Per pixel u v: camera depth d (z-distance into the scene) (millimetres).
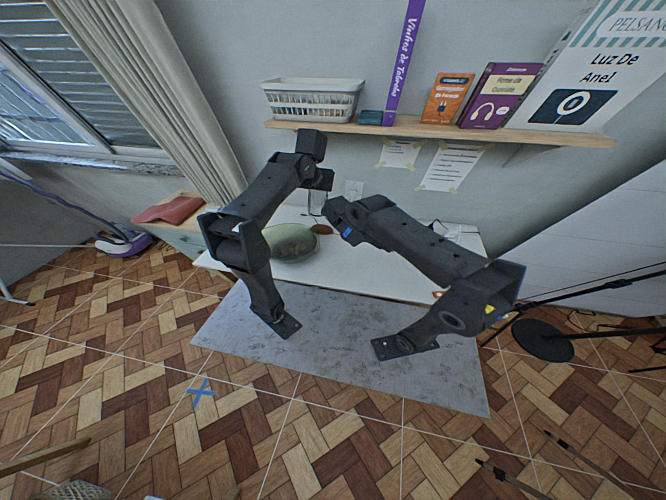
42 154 1062
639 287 958
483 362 1136
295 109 512
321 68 529
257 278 363
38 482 823
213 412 981
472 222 925
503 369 1112
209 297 1431
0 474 664
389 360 530
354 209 311
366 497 796
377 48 475
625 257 797
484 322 226
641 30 327
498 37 425
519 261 957
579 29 339
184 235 968
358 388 1050
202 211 960
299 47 500
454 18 414
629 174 615
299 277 719
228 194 862
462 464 859
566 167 632
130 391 1041
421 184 791
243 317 614
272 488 812
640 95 461
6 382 1069
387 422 955
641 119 498
